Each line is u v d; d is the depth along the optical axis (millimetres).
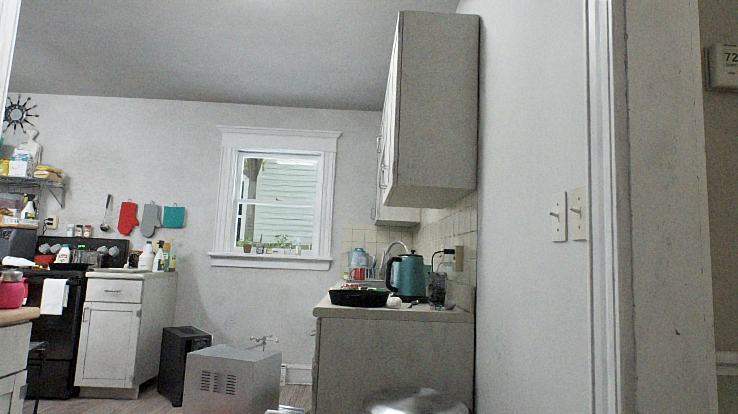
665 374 716
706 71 842
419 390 1469
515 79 1370
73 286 3145
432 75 1805
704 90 842
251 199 3976
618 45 789
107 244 3764
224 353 2580
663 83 777
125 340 3166
